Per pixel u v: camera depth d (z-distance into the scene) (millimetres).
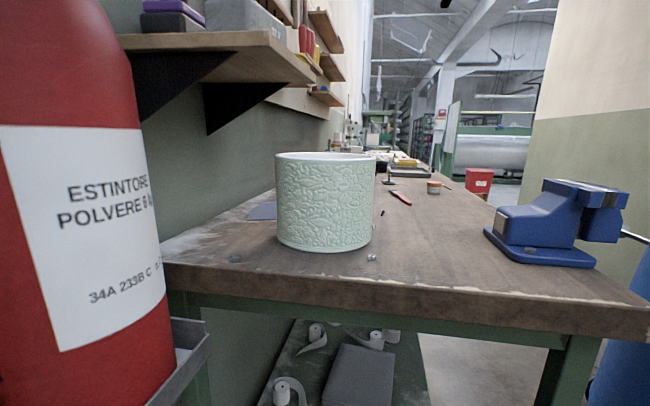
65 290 235
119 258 262
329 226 493
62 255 229
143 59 404
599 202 452
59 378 248
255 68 481
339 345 1294
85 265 241
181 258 475
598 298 382
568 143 2509
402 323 460
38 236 218
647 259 755
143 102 422
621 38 2018
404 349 1279
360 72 4843
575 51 2498
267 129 1020
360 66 4762
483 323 401
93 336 255
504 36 8753
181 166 587
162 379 328
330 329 1399
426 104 15093
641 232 1769
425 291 402
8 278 217
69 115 217
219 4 375
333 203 482
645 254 777
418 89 15084
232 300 502
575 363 427
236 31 358
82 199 231
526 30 8626
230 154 777
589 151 2252
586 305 371
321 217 488
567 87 2574
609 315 370
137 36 379
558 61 2733
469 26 6492
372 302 420
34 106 202
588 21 2361
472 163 7424
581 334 383
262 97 621
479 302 393
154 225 314
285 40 462
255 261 470
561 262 472
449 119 6515
